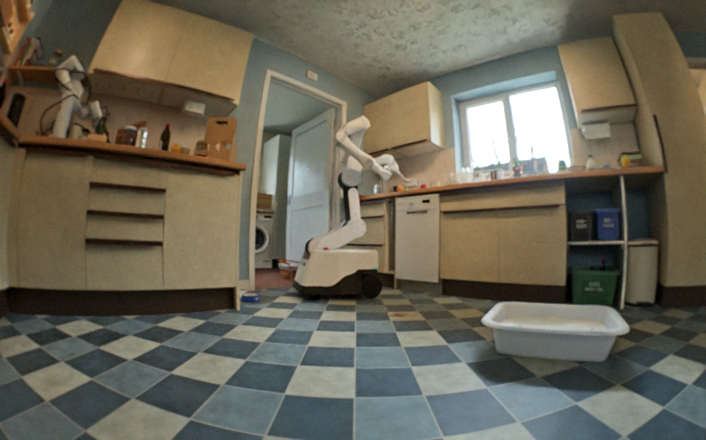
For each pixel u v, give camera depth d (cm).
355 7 186.0
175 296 129.1
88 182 90.1
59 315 75.5
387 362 92.6
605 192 171.9
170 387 57.7
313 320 145.3
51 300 72.9
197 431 42.9
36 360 36.4
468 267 201.3
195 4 153.6
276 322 136.8
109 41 100.5
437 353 99.5
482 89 257.2
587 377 60.8
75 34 90.7
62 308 77.6
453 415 56.9
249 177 220.9
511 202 180.2
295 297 204.8
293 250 354.3
